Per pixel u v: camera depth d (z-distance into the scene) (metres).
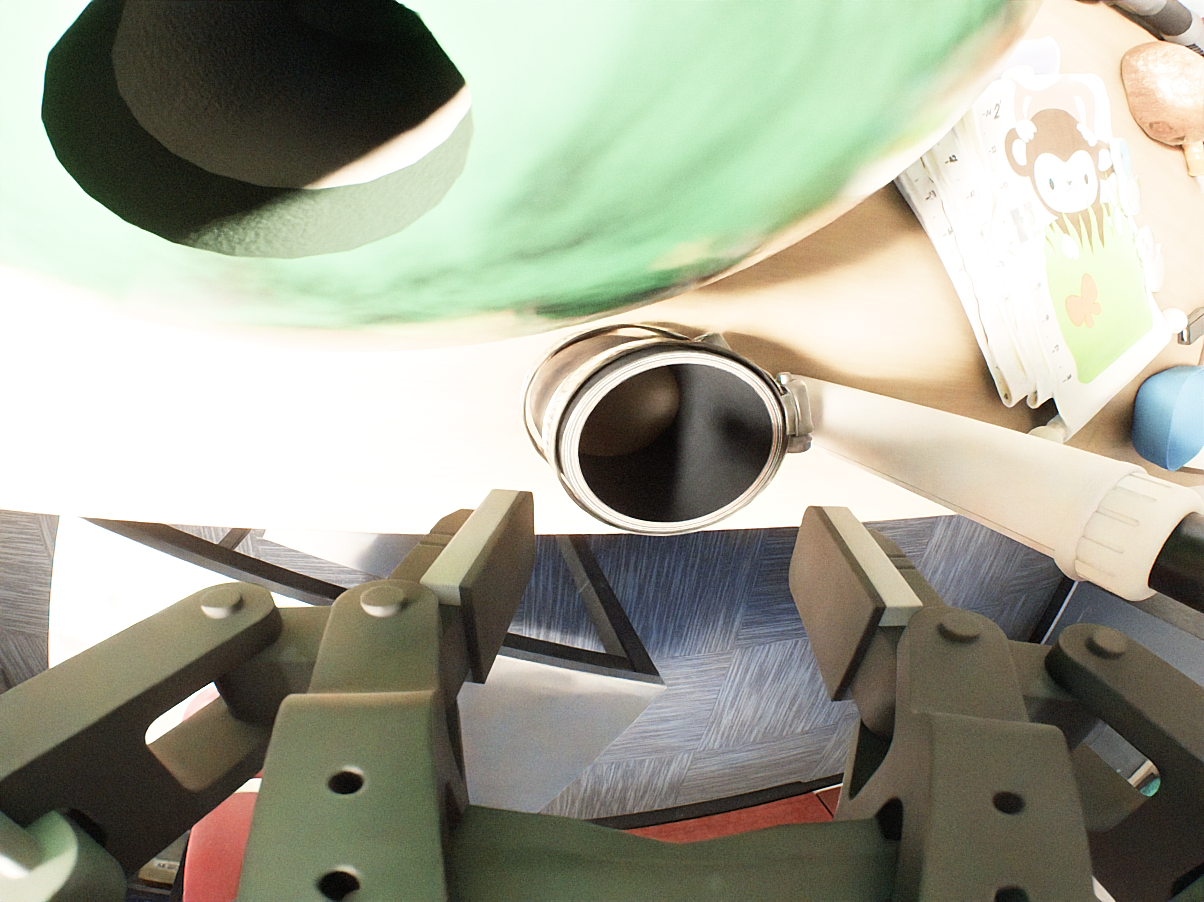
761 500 0.273
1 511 0.904
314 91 0.050
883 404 0.185
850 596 0.069
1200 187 0.305
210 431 0.202
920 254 0.253
